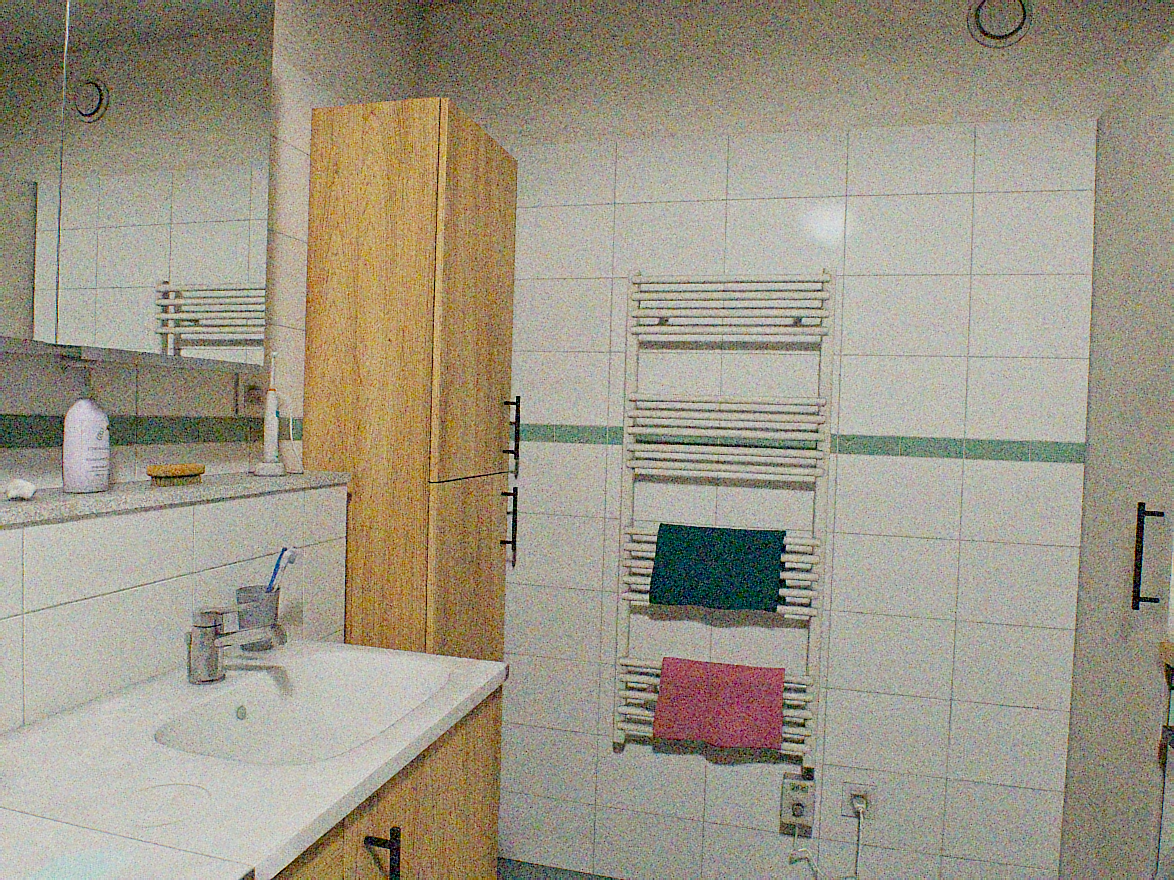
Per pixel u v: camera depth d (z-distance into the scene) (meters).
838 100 2.015
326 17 1.861
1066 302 1.886
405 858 1.019
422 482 1.758
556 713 2.232
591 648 2.202
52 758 0.904
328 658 1.363
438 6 2.289
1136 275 1.606
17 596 0.985
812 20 2.027
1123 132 1.690
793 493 2.057
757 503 2.081
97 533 1.100
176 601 1.249
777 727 1.970
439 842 1.118
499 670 1.301
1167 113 1.474
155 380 1.406
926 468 1.974
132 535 1.161
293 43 1.747
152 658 1.204
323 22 1.850
